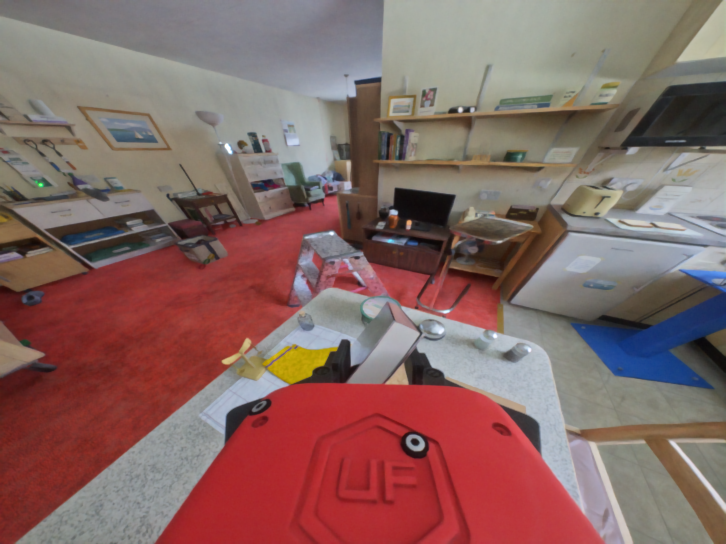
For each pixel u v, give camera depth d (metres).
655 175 1.218
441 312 1.452
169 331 1.444
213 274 2.091
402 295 1.778
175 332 1.435
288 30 1.772
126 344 1.350
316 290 1.093
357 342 0.280
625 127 1.014
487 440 0.064
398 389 0.087
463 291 1.649
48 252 1.852
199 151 2.884
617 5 0.931
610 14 0.952
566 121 1.206
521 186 1.538
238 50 2.130
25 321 1.536
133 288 1.890
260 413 0.076
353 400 0.080
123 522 0.311
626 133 0.985
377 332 0.177
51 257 1.864
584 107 1.046
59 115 1.899
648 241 1.031
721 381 1.115
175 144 2.646
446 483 0.052
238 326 1.480
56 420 0.974
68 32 1.780
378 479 0.053
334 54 2.236
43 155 1.876
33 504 0.744
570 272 1.274
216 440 0.398
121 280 2.006
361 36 1.876
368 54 2.242
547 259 1.279
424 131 1.548
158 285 1.929
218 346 1.332
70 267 1.978
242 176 3.135
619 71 1.044
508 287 1.709
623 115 1.078
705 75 0.957
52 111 1.863
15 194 1.793
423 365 0.125
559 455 0.376
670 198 1.200
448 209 1.604
